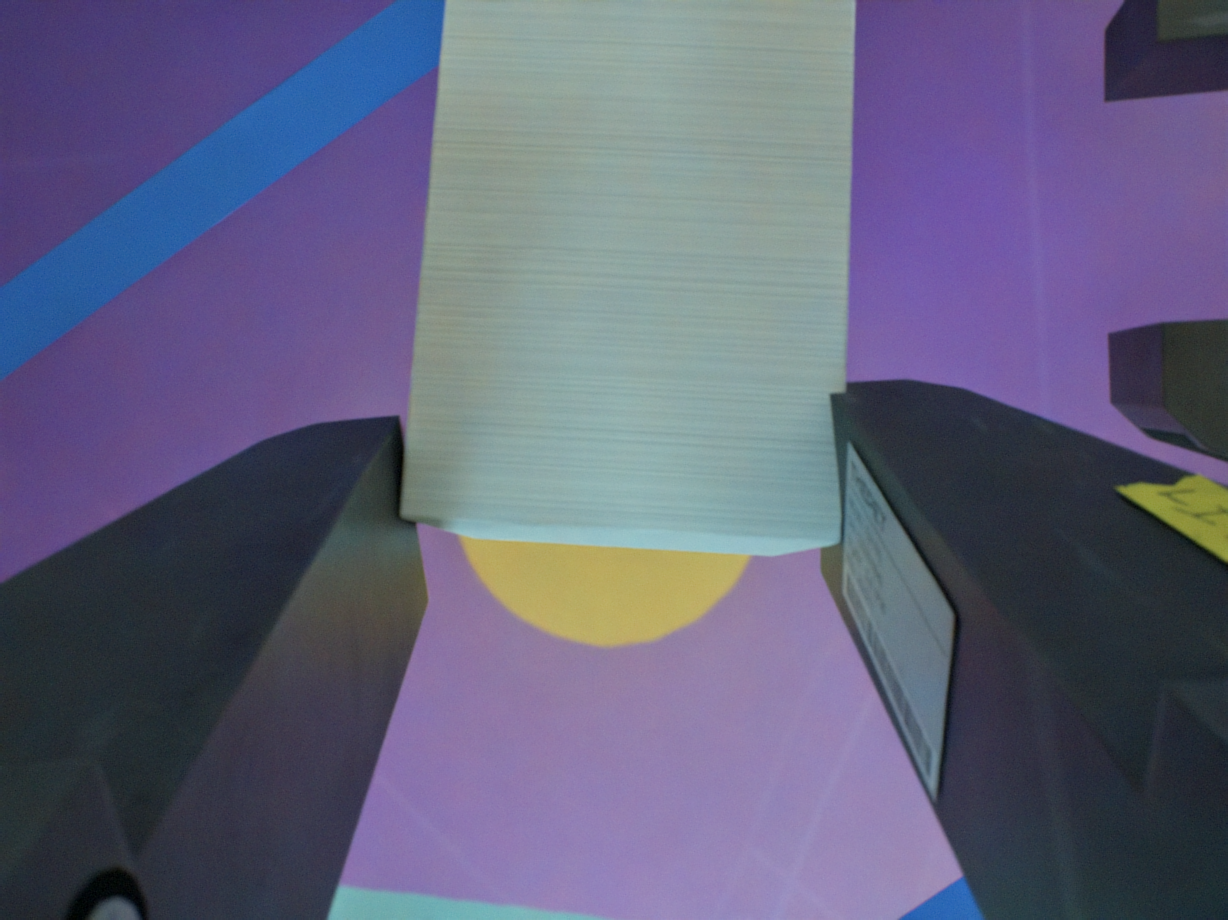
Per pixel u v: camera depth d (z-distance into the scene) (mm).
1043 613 62
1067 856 55
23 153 219
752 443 108
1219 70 119
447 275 112
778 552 140
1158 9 108
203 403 223
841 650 229
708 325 110
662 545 140
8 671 65
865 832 232
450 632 228
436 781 230
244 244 221
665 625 228
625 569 227
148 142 219
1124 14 121
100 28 217
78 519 225
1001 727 64
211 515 89
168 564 80
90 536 87
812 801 232
